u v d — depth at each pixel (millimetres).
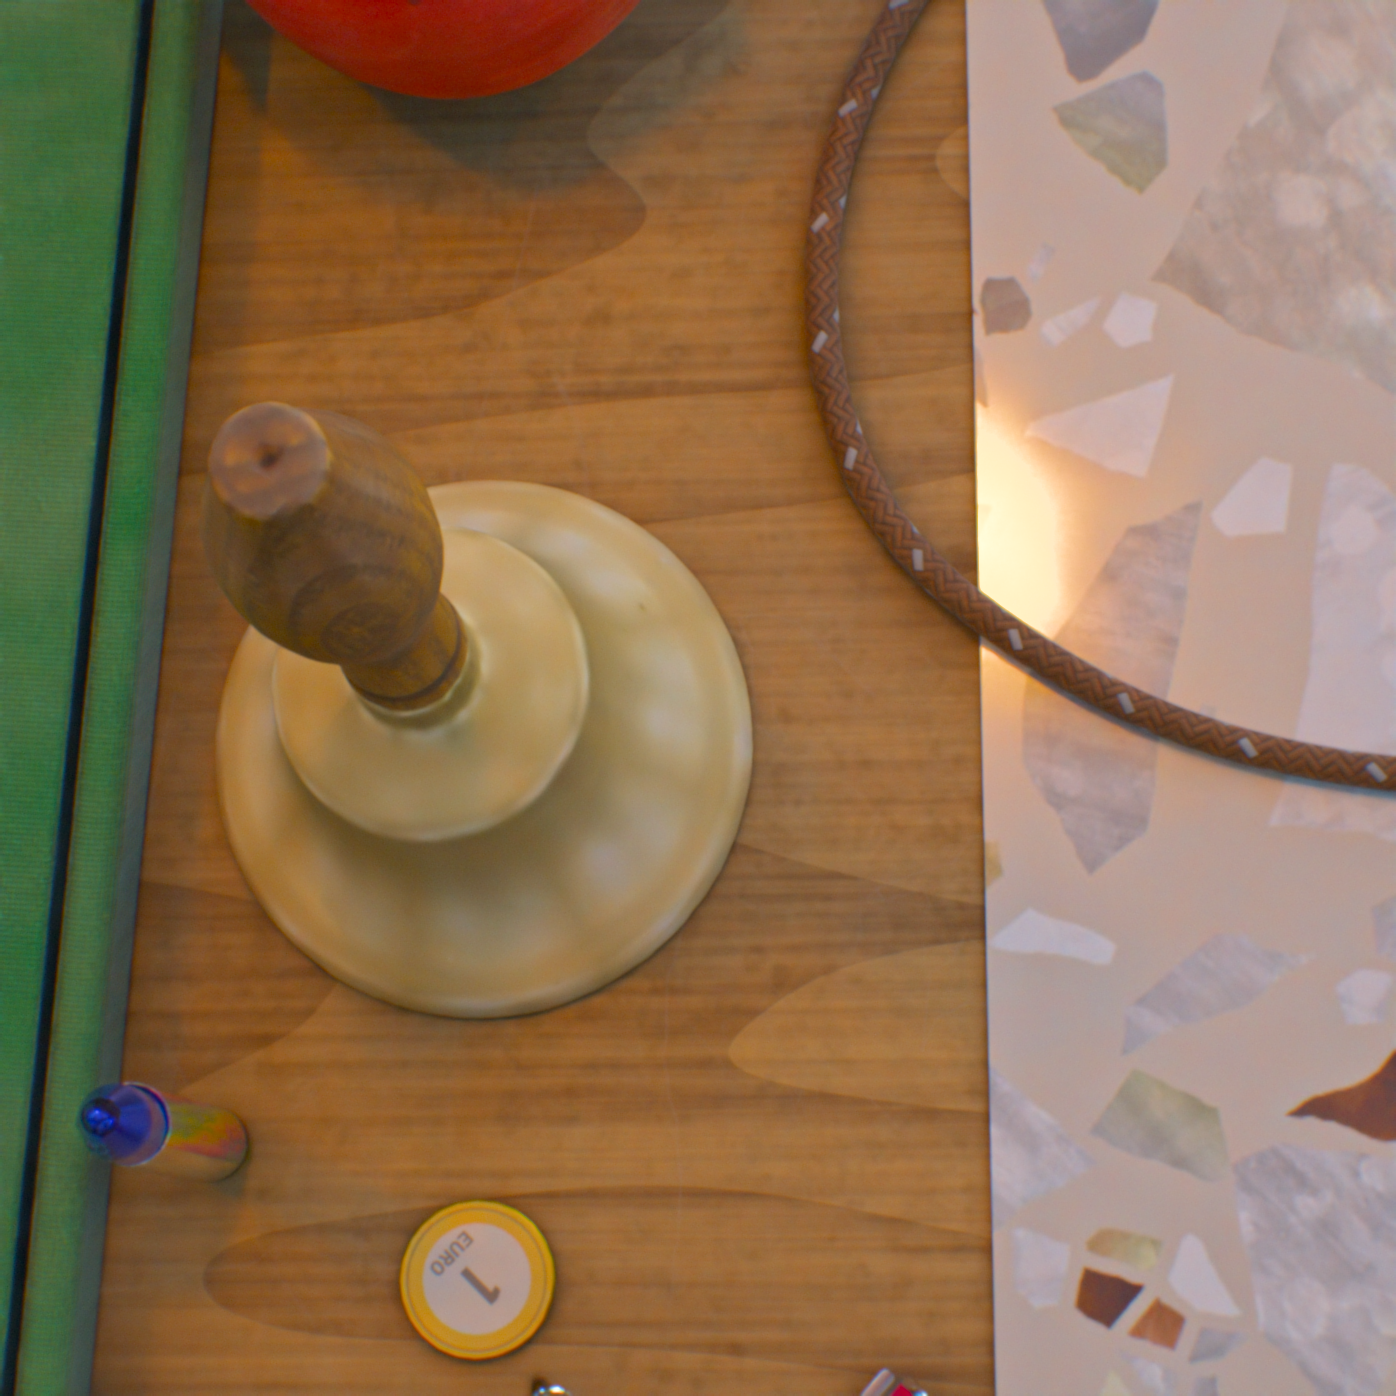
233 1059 481
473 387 497
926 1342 464
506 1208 471
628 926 471
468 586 431
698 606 481
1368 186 489
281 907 477
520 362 497
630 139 502
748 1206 470
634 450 493
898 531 481
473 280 500
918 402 490
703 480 491
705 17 505
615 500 492
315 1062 480
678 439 492
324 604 347
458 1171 475
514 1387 468
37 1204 463
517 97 505
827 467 490
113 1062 475
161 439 485
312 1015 481
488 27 458
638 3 476
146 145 492
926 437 489
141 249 488
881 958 475
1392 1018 466
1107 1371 461
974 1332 464
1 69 493
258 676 479
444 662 406
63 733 473
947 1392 463
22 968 467
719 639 480
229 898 485
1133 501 484
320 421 337
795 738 482
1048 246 492
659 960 478
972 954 474
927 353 492
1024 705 479
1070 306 490
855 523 488
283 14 467
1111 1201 465
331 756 431
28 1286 461
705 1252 469
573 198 501
